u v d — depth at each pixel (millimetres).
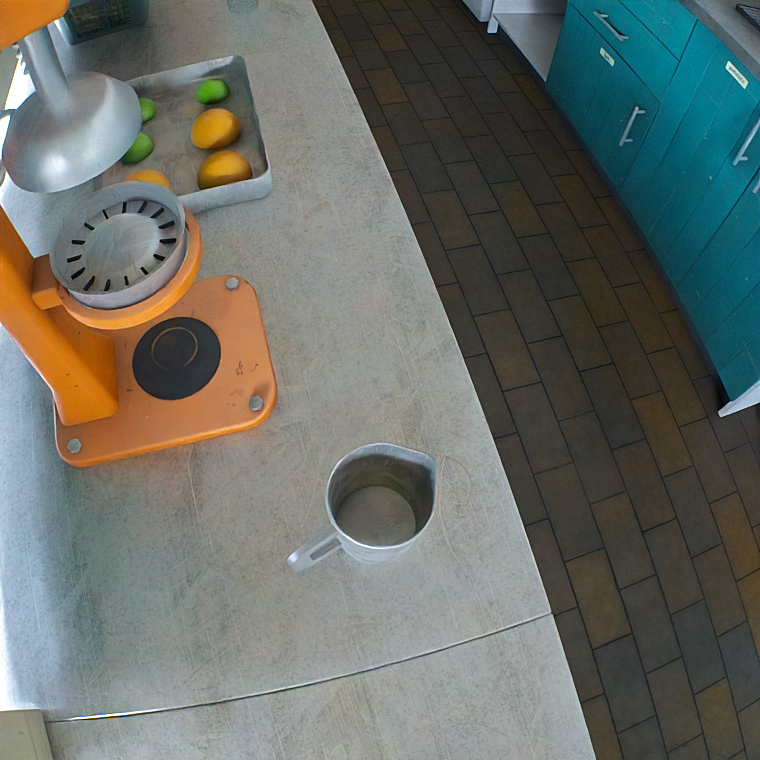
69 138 306
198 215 736
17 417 610
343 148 794
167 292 446
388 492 590
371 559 527
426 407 634
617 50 1603
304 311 678
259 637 528
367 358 656
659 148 1587
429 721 498
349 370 649
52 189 322
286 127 811
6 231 397
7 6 217
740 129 1228
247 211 740
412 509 582
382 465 540
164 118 815
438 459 610
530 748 486
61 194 754
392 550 475
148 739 476
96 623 522
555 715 500
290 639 529
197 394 614
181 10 972
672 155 1539
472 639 535
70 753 460
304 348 658
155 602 536
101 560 550
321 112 827
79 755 460
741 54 1098
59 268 437
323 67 879
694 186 1488
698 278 1590
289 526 576
